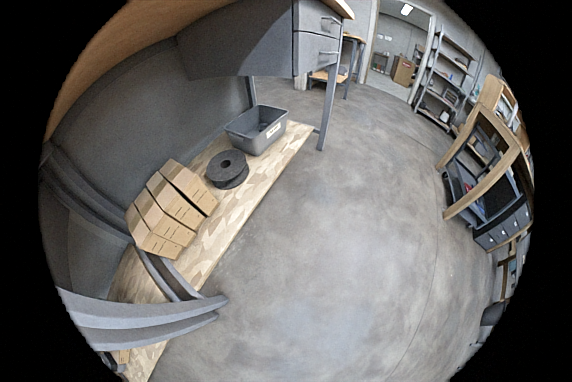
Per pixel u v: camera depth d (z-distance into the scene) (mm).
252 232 717
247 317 496
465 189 548
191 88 544
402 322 403
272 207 789
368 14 852
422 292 468
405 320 405
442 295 410
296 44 225
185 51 311
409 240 646
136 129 391
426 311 393
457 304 315
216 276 594
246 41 250
